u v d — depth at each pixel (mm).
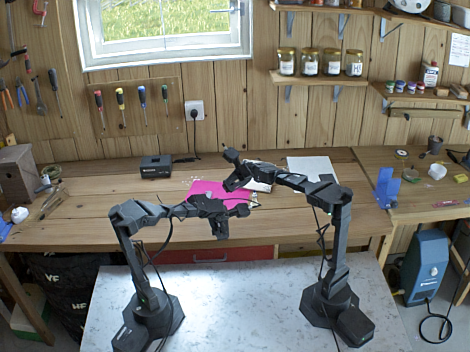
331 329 1091
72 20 1443
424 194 1553
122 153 1863
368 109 1801
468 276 1880
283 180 1136
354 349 1063
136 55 1612
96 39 1592
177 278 1335
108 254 1492
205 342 1112
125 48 1634
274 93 1730
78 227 1424
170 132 1796
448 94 1626
